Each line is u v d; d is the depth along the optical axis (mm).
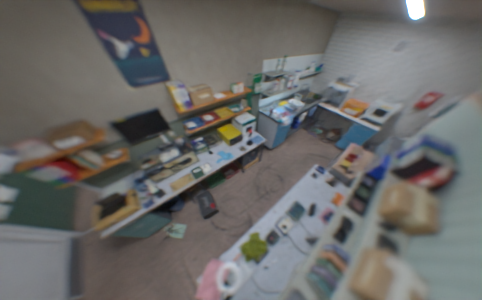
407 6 1199
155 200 1334
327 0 1428
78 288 1235
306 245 1090
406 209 516
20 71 624
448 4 947
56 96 782
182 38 1050
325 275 617
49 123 832
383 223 559
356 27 2060
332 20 2137
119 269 1436
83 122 910
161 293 1323
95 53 787
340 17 2173
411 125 2168
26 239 1088
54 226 1456
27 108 720
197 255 1584
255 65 1742
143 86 1091
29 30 571
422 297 338
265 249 994
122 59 895
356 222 932
